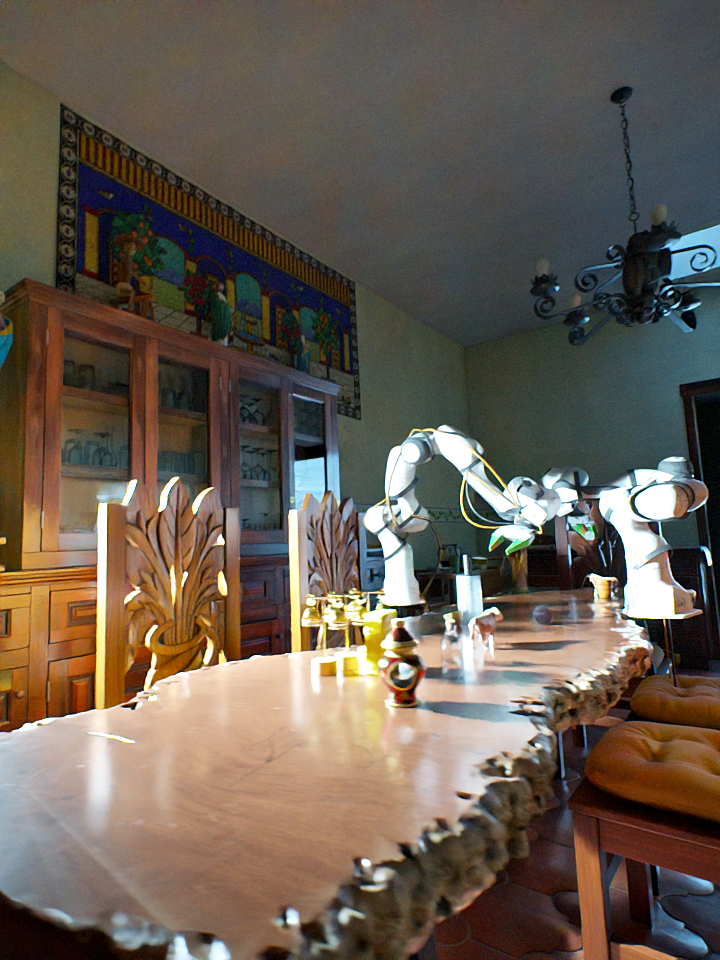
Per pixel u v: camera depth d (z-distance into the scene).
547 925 1.436
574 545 2.709
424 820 0.495
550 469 2.258
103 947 0.362
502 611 1.820
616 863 1.274
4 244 2.130
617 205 3.324
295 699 0.889
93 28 2.065
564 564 2.721
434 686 0.937
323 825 0.492
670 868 1.065
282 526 2.844
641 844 1.097
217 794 0.561
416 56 2.241
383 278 4.138
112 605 1.421
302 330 3.560
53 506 1.927
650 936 1.385
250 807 0.531
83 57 2.184
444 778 0.579
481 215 3.372
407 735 0.709
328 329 3.789
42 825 0.510
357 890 0.406
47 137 2.313
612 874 1.240
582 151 2.840
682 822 1.071
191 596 1.628
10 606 1.656
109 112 2.464
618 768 1.168
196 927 0.366
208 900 0.394
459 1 2.018
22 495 1.859
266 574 2.535
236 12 2.025
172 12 2.015
